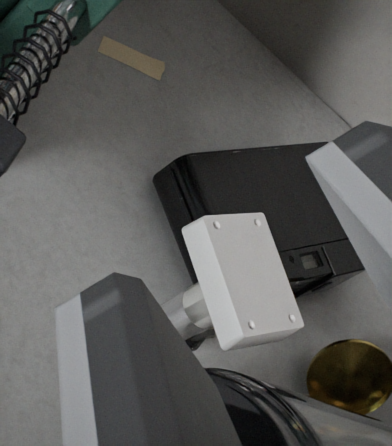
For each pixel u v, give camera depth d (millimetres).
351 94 733
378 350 573
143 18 640
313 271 578
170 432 76
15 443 458
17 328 484
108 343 90
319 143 635
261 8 707
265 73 698
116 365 86
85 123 570
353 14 689
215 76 662
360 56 709
